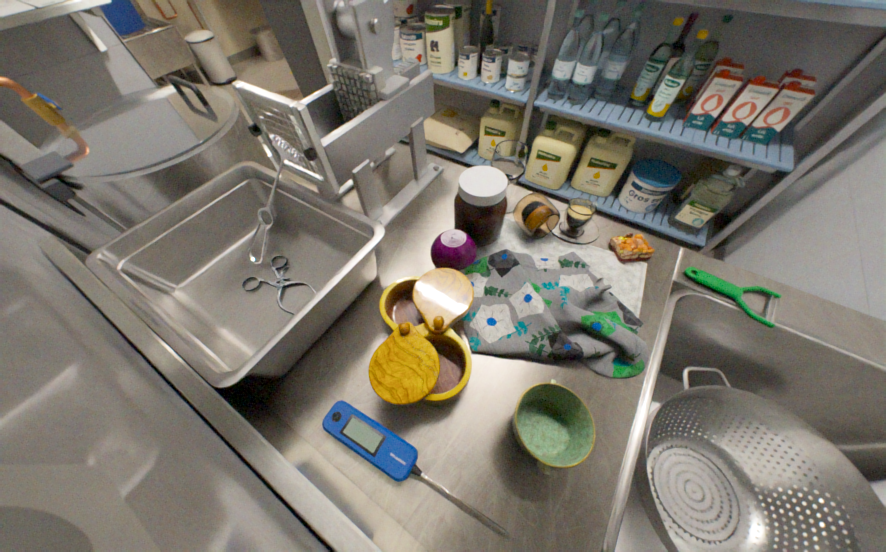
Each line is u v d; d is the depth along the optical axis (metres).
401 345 0.342
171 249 0.439
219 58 2.716
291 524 0.217
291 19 1.750
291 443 0.292
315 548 0.211
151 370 0.295
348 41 0.413
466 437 0.336
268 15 1.827
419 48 1.550
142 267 0.418
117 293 0.341
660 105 1.176
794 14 0.840
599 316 0.374
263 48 3.034
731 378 0.516
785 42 1.085
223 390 0.296
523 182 1.723
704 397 0.486
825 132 1.191
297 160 0.381
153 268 0.430
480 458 0.324
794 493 0.443
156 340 0.306
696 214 1.358
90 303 0.348
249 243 0.512
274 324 0.423
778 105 1.028
